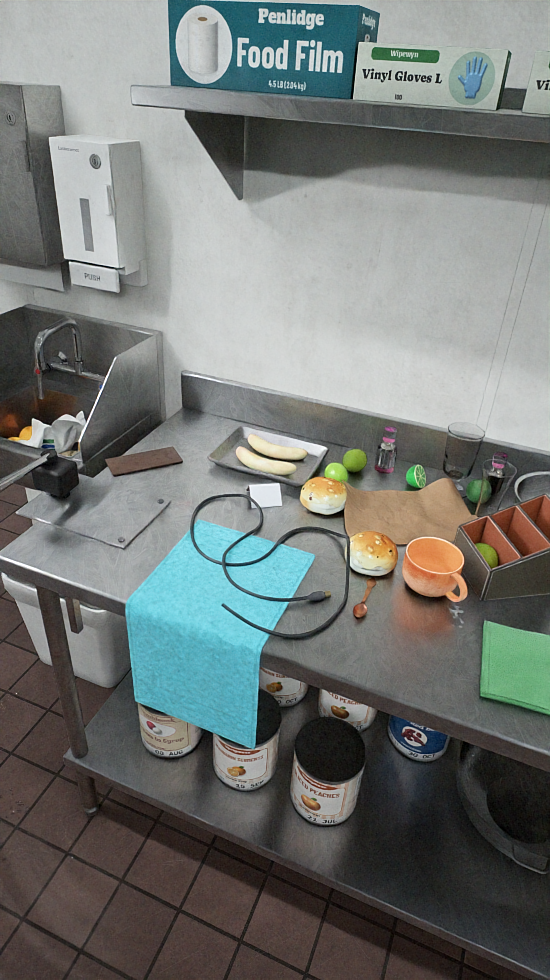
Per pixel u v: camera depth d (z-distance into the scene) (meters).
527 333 1.258
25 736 1.827
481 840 1.388
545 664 0.967
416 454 1.461
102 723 1.581
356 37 0.957
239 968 1.384
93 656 1.890
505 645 0.997
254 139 1.272
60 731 1.846
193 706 1.110
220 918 1.463
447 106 0.950
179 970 1.375
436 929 1.244
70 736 1.452
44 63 1.359
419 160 1.178
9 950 1.388
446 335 1.322
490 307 1.260
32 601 1.828
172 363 1.626
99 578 1.092
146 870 1.541
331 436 1.525
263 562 1.145
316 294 1.385
